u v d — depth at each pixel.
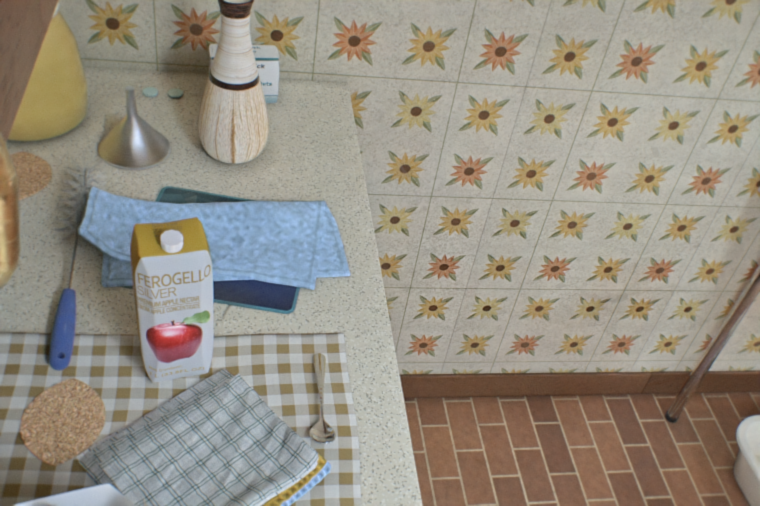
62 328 0.899
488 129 1.536
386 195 1.615
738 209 1.778
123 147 1.150
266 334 0.964
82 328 0.931
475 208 1.672
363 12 1.336
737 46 1.481
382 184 1.594
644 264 1.862
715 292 1.968
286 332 0.973
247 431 0.841
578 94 1.508
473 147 1.561
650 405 2.191
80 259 1.011
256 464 0.814
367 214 1.161
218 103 1.126
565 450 2.037
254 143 1.171
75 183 1.056
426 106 1.481
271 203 1.105
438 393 2.084
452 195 1.639
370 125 1.493
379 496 0.829
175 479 0.788
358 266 1.078
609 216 1.740
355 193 1.193
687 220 1.780
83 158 1.158
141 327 0.827
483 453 1.993
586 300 1.924
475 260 1.779
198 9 1.294
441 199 1.642
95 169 1.097
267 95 1.323
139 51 1.331
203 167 1.184
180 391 0.886
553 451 2.030
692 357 2.145
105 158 1.158
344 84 1.416
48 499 0.652
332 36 1.358
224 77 1.107
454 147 1.555
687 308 1.997
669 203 1.737
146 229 0.787
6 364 0.877
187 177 1.161
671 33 1.443
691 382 2.051
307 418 0.885
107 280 0.985
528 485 1.945
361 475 0.844
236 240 1.065
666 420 2.160
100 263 1.011
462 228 1.706
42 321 0.930
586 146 1.597
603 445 2.067
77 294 0.968
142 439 0.817
